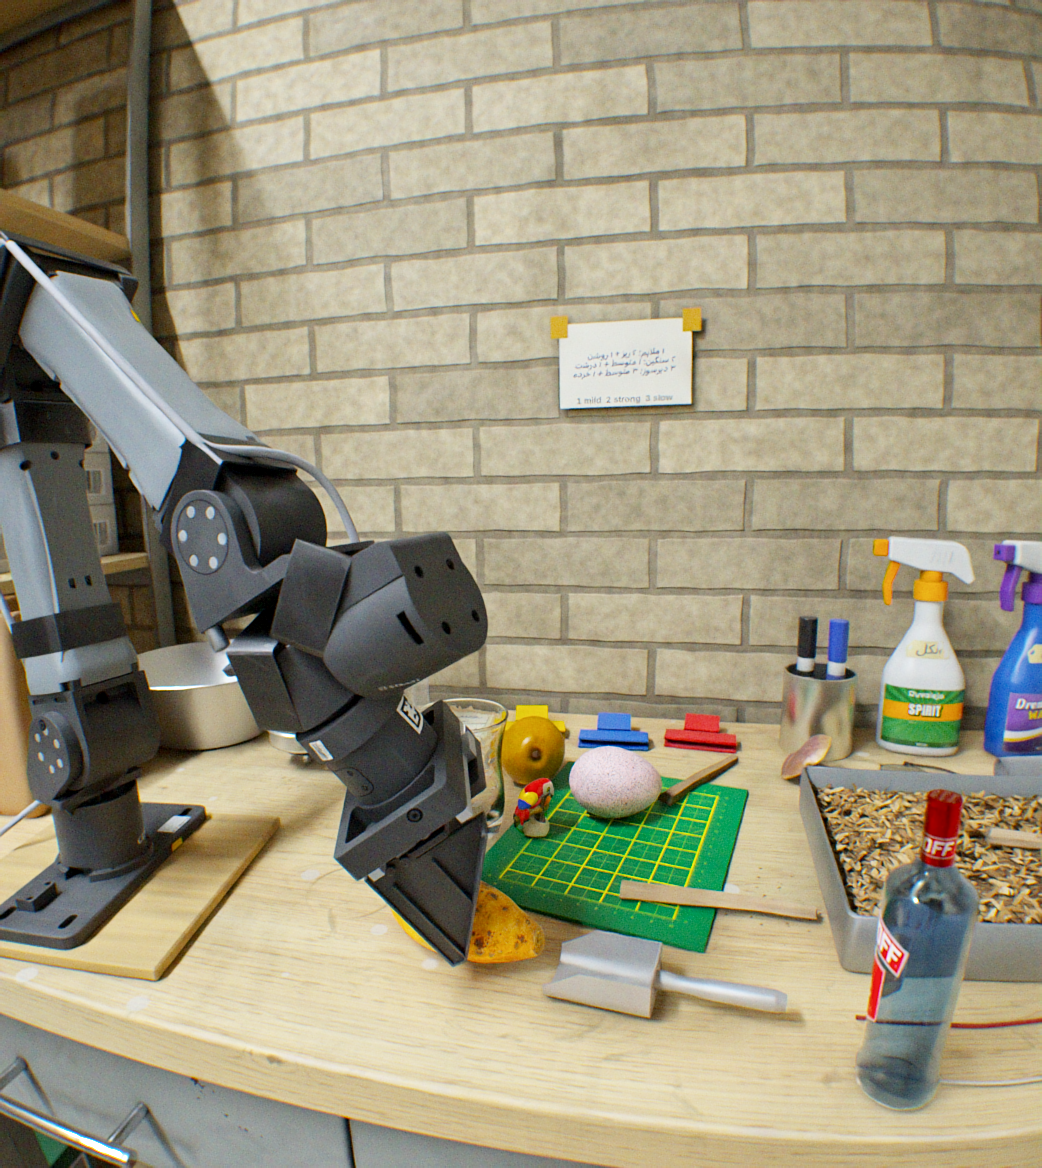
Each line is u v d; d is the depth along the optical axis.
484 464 0.837
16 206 0.667
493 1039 0.345
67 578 0.434
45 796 0.438
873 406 0.731
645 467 0.796
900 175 0.685
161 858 0.496
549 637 0.854
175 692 0.696
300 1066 0.329
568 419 0.806
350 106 0.801
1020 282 0.675
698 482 0.786
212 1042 0.341
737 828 0.551
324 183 0.824
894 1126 0.273
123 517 0.965
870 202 0.697
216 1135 0.384
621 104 0.735
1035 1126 0.253
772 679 0.803
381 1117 0.323
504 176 0.777
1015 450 0.704
